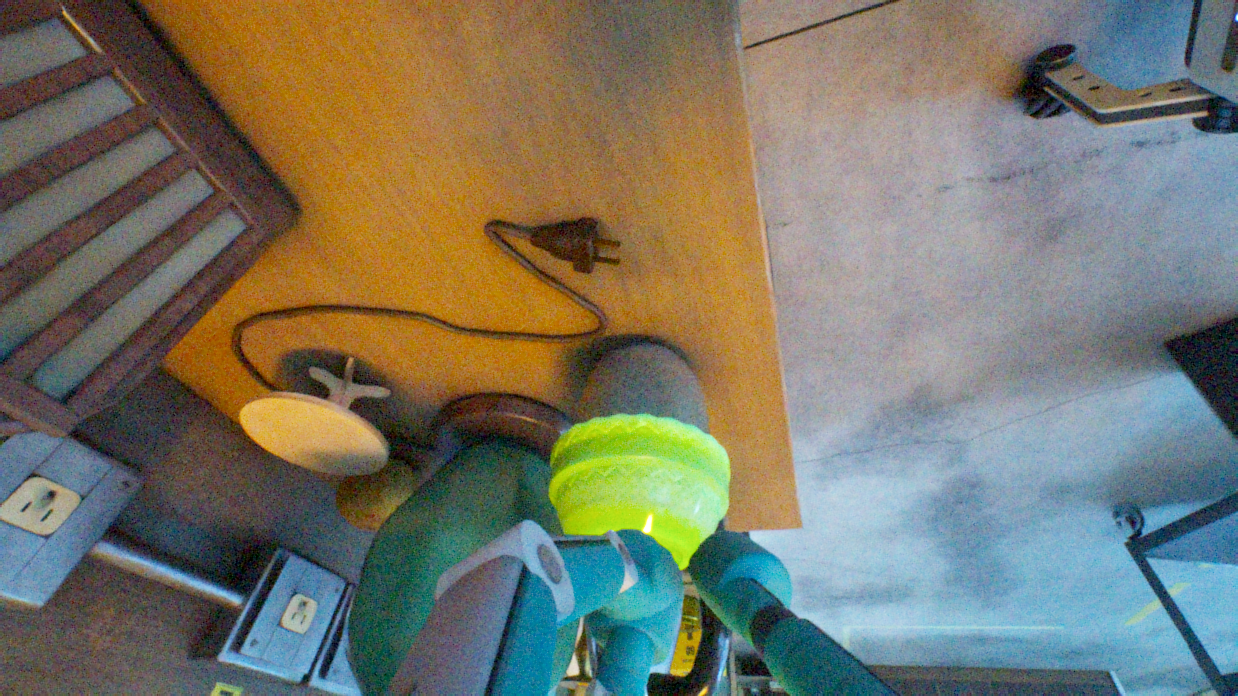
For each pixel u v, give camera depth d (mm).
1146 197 1173
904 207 1244
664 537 266
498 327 372
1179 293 1357
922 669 4338
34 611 352
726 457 305
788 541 2726
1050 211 1218
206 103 255
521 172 279
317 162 285
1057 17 938
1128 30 943
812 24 980
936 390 1728
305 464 422
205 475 471
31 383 177
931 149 1135
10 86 178
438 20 228
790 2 957
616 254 314
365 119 264
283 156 284
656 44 227
